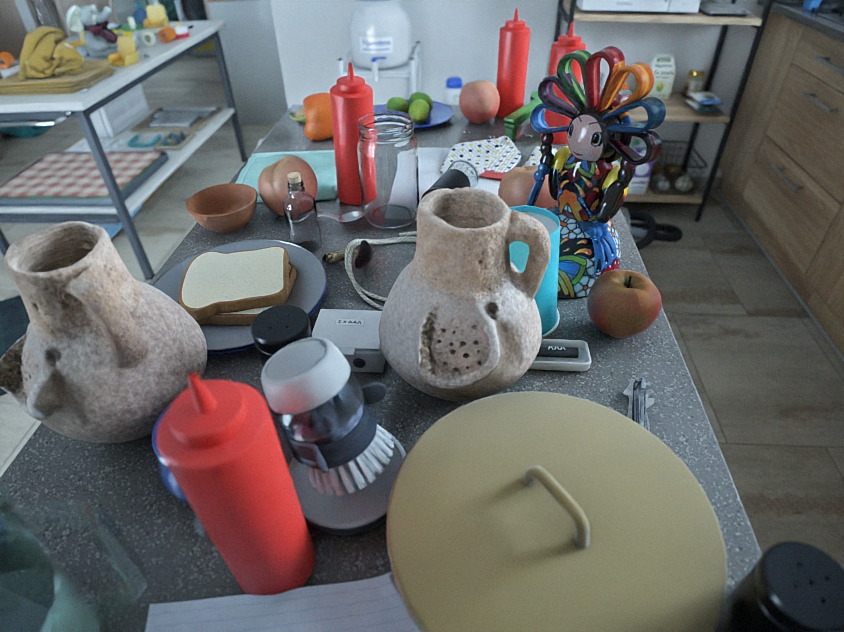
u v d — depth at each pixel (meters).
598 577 0.287
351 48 2.200
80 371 0.360
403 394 0.480
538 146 0.908
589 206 0.568
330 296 0.595
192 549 0.371
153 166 2.252
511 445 0.357
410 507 0.326
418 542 0.308
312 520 0.362
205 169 3.044
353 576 0.355
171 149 2.454
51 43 1.747
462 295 0.382
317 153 0.882
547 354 0.501
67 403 0.365
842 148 1.682
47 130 3.674
